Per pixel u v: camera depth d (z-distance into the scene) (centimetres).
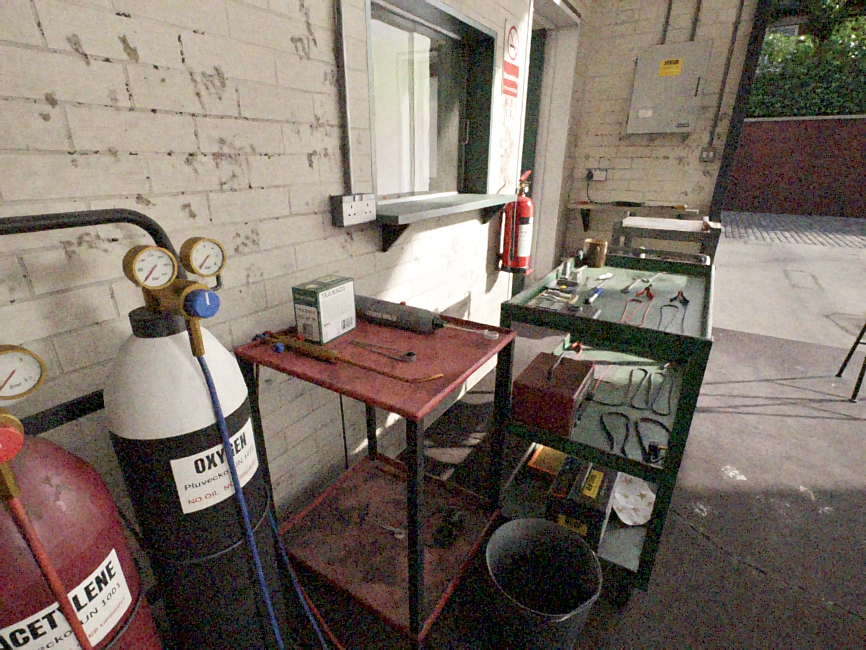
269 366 92.0
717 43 264.2
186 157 88.9
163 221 87.6
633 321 110.3
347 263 136.2
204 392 64.3
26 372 46.3
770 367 266.8
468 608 123.6
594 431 123.6
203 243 60.0
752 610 123.3
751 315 355.2
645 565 112.0
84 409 70.6
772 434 202.0
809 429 205.8
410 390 83.1
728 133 267.7
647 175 304.9
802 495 165.5
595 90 305.9
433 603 103.6
